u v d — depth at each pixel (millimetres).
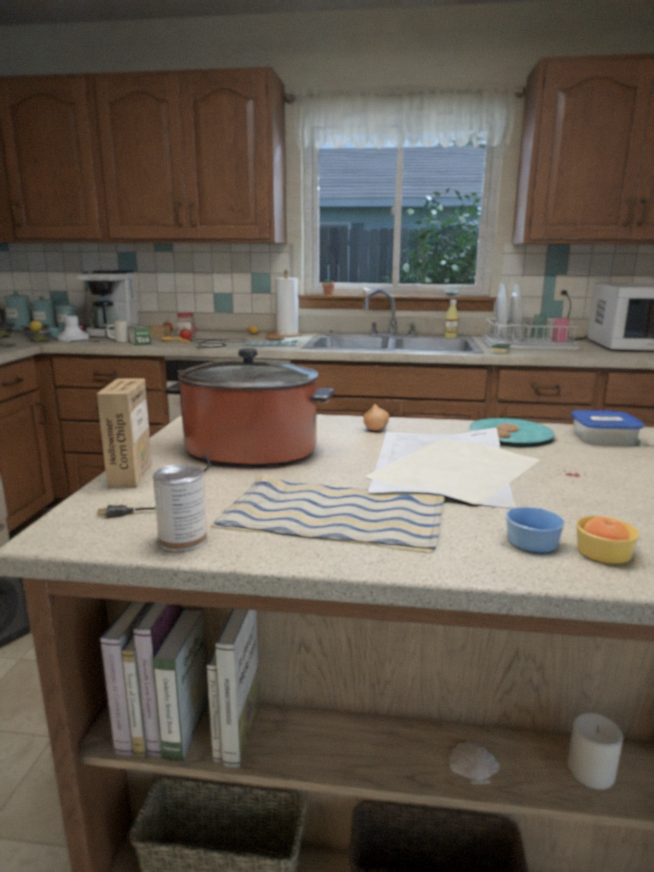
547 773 1019
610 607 778
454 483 1149
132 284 3188
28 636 2162
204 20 2906
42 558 874
